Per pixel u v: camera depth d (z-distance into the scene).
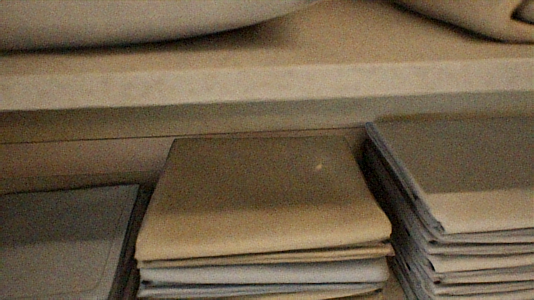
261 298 0.422
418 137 0.564
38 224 0.524
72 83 0.257
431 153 0.526
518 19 0.316
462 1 0.329
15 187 0.661
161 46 0.320
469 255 0.427
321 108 0.638
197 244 0.388
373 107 0.645
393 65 0.269
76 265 0.456
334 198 0.467
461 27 0.375
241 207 0.451
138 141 0.630
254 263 0.410
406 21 0.406
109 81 0.259
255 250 0.386
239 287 0.415
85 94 0.262
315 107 0.636
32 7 0.258
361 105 0.641
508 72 0.279
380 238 0.409
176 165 0.527
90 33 0.281
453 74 0.276
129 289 0.497
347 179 0.499
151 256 0.383
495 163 0.505
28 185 0.661
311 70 0.266
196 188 0.489
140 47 0.318
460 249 0.416
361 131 0.654
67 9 0.261
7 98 0.259
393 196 0.511
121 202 0.565
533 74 0.281
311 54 0.292
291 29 0.376
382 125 0.592
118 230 0.509
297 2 0.270
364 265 0.413
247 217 0.429
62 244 0.488
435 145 0.546
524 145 0.548
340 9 0.484
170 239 0.395
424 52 0.293
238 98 0.272
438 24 0.390
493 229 0.388
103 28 0.276
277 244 0.386
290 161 0.548
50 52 0.307
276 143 0.583
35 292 0.421
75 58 0.290
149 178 0.674
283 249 0.391
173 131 0.636
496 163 0.505
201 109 0.622
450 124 0.599
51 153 0.622
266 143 0.583
